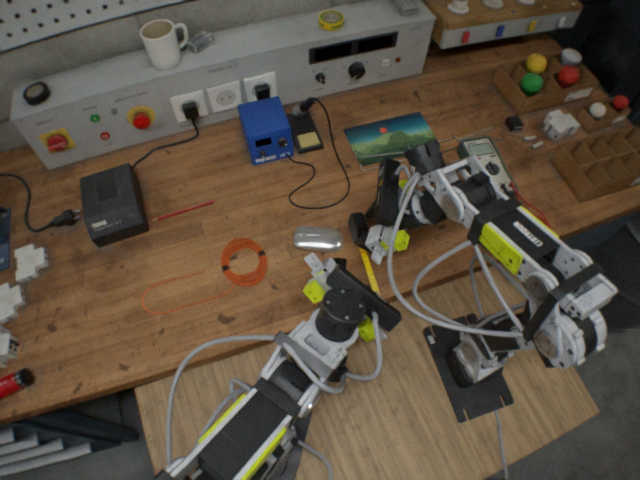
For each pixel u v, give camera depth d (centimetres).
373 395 86.5
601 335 52.2
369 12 110.4
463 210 62.6
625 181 101.2
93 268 93.8
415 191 73.4
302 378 55.7
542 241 55.5
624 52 235.0
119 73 98.2
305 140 110.0
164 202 102.8
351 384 87.6
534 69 116.8
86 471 149.8
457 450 81.0
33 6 82.6
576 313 48.3
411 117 117.0
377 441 82.1
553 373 88.4
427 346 91.6
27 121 93.3
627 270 149.6
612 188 102.2
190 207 101.3
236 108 114.0
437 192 66.6
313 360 54.6
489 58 131.1
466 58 130.8
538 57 115.5
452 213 64.3
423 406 85.4
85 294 90.7
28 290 90.9
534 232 56.7
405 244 76.3
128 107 101.3
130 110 102.0
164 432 82.3
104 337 86.0
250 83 107.4
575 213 102.1
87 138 104.2
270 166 108.3
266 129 103.2
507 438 82.0
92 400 135.3
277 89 113.3
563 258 54.9
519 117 118.2
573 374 88.1
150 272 93.5
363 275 93.6
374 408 85.2
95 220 92.6
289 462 79.2
